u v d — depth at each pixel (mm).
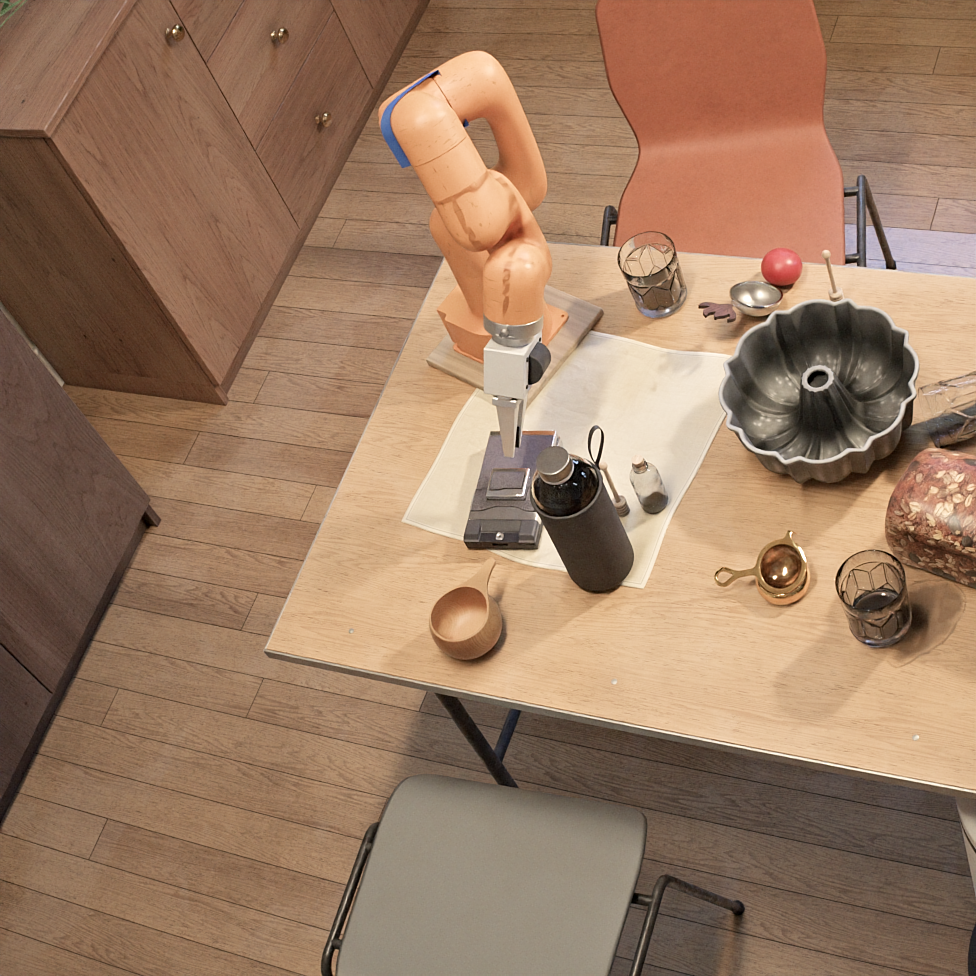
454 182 2169
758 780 2900
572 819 2469
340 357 3731
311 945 2981
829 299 2481
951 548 2096
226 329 3686
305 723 3240
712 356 2487
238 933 3037
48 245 3448
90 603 3424
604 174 3793
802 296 2499
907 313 2425
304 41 3799
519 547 2394
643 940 2359
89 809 3280
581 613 2318
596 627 2299
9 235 3470
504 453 2375
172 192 3460
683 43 3007
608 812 2464
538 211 3792
